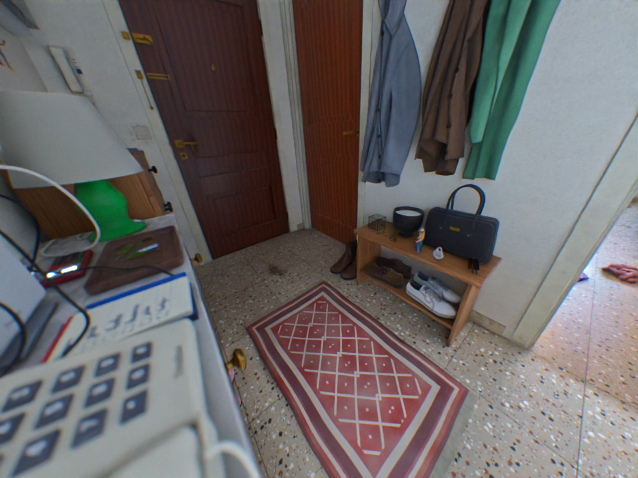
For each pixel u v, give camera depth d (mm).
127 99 1231
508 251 919
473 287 859
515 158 805
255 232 2057
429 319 1168
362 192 1492
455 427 736
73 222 607
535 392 825
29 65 951
